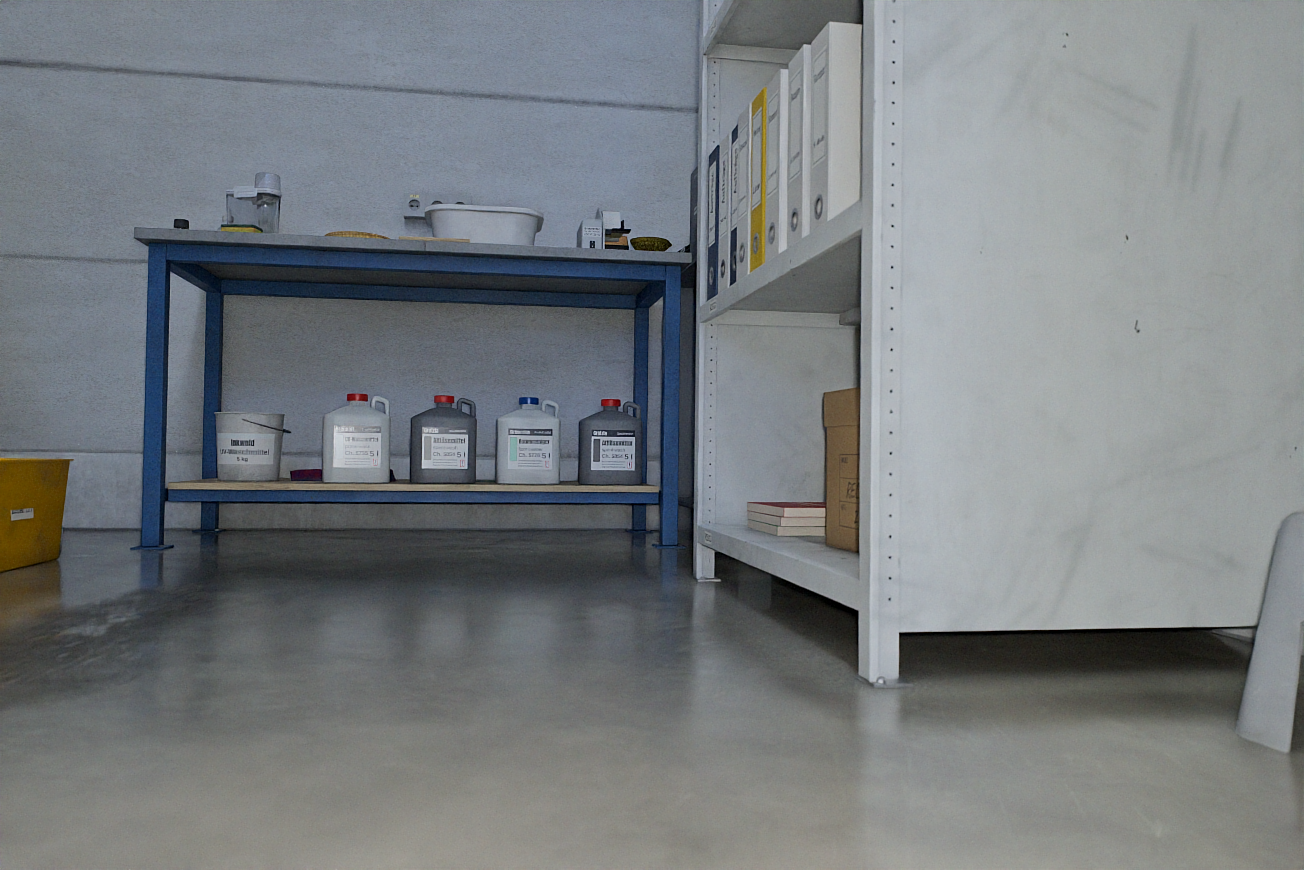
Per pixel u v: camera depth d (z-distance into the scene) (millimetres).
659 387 3598
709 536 2046
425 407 3462
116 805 765
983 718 1053
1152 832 737
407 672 1236
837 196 1486
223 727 982
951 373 1237
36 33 3284
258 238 2715
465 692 1138
